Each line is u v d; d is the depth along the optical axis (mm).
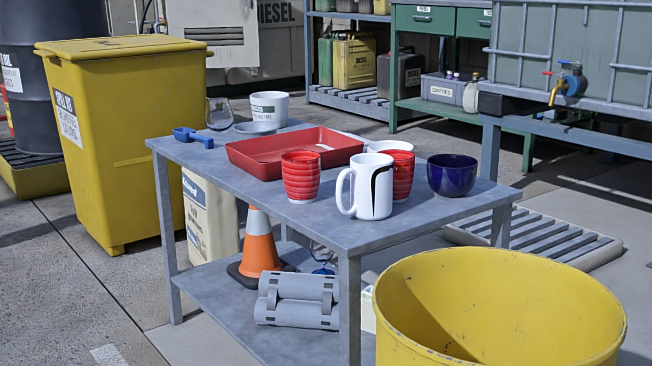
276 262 1976
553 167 3584
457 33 3684
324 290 1668
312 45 5850
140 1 6301
